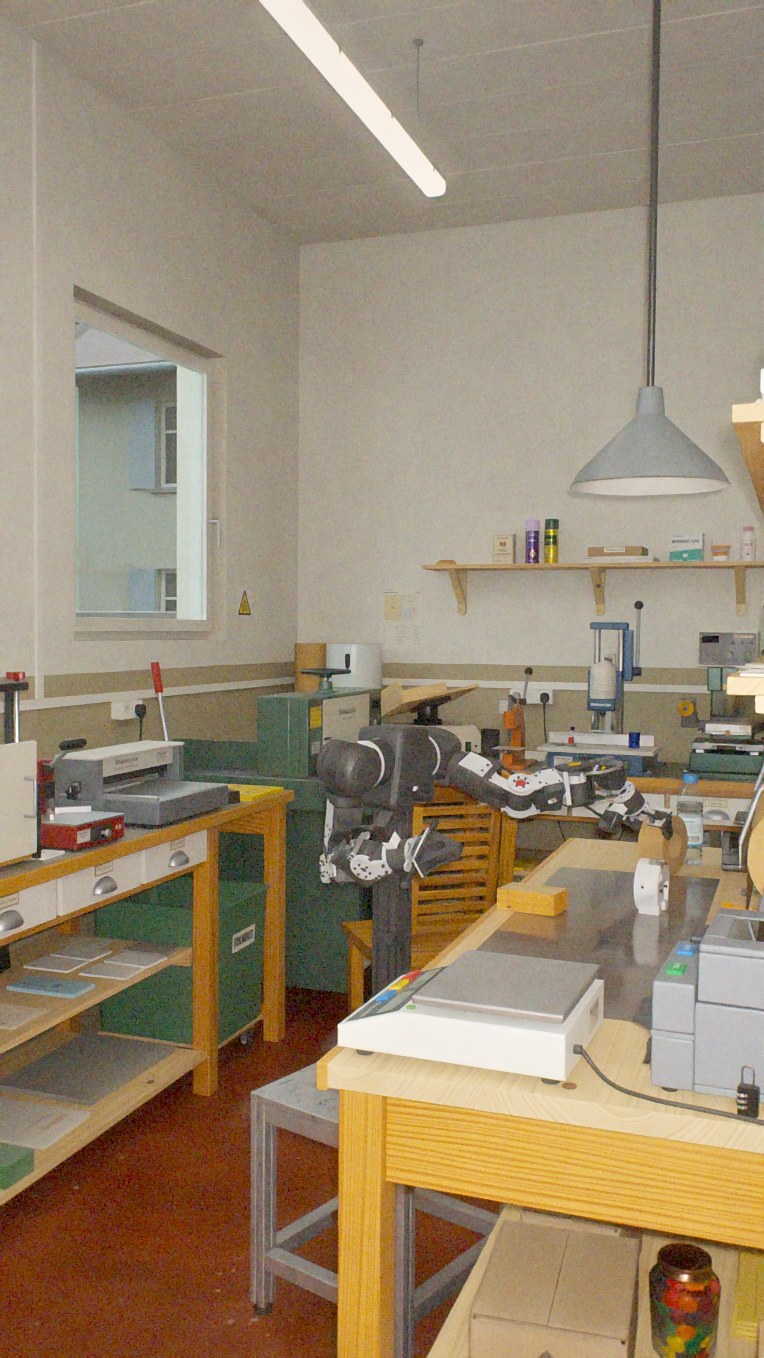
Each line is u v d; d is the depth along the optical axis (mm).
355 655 5195
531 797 2456
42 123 3699
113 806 3291
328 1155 3175
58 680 3840
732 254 4912
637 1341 1640
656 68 2430
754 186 4795
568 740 4767
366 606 5529
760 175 4679
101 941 3627
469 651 5364
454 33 3585
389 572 5484
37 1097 3208
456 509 5362
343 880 2289
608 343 5101
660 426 2404
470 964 1585
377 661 5256
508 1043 1399
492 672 5330
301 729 4096
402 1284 2195
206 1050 3564
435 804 5445
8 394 3569
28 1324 2396
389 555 5481
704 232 4947
